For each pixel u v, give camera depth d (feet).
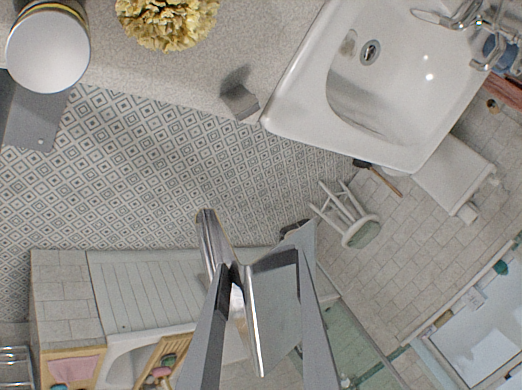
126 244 5.578
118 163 4.451
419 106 2.687
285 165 6.293
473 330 5.889
